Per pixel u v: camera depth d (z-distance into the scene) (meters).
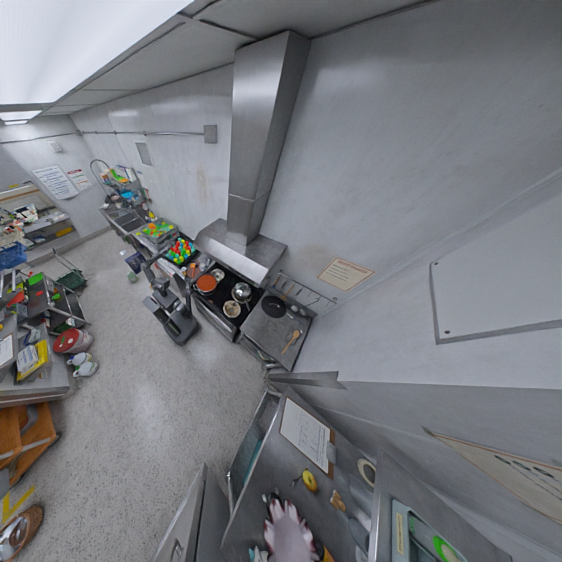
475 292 0.407
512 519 0.454
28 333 1.644
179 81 0.983
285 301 1.567
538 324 0.288
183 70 0.782
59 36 0.203
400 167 0.576
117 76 0.764
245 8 0.344
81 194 3.583
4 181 2.674
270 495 0.786
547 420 0.268
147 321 2.401
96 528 1.208
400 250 0.717
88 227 4.034
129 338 2.236
